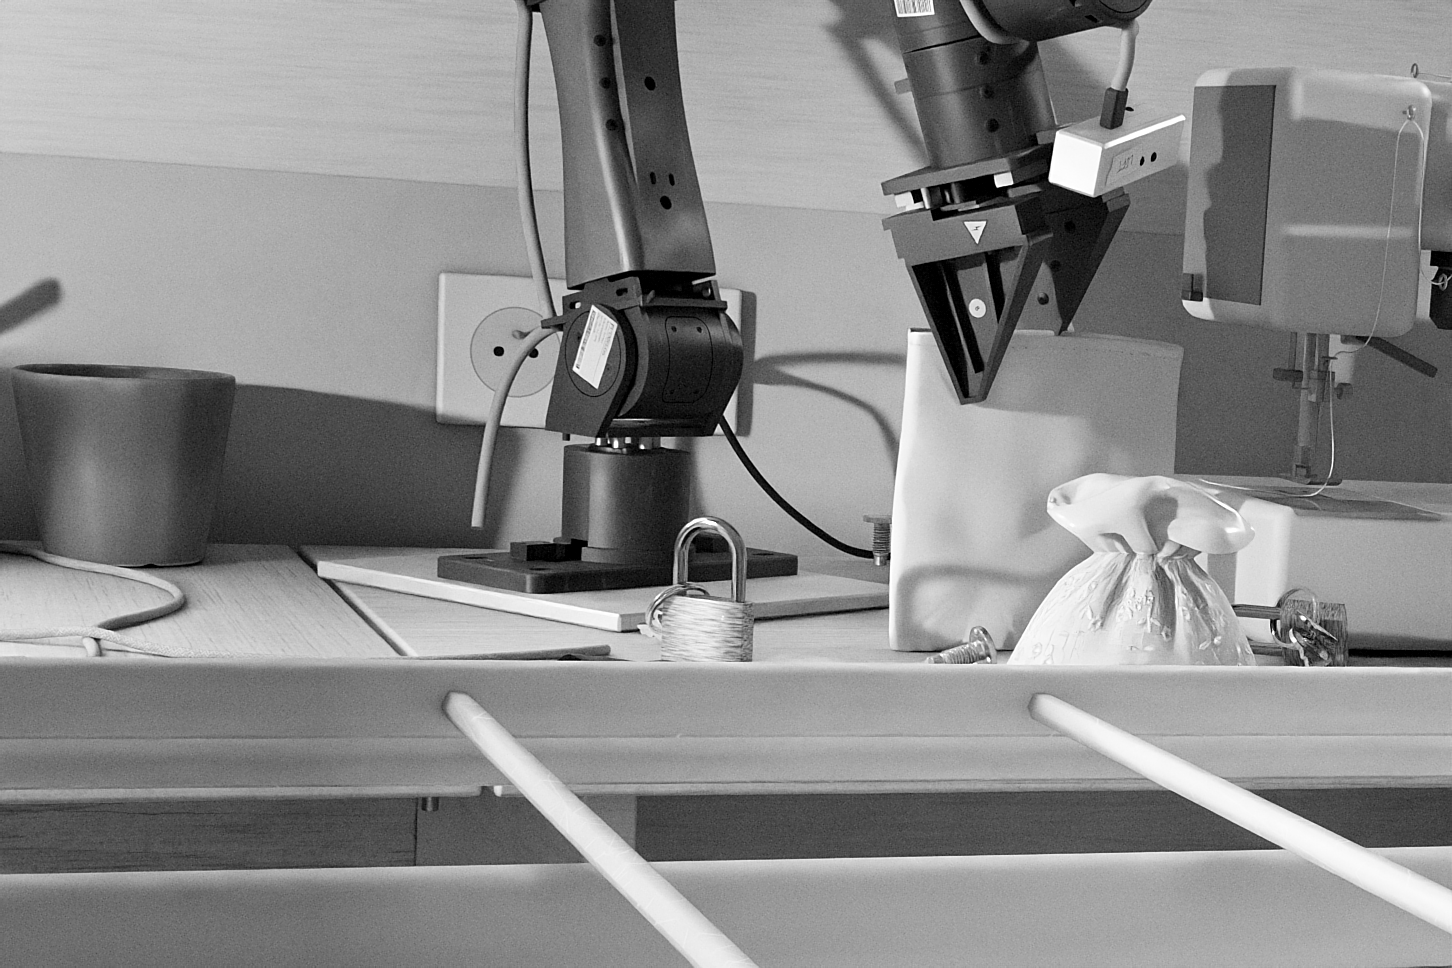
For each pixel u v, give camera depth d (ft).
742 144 5.924
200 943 1.075
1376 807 6.547
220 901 1.082
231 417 5.681
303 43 5.516
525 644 4.742
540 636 4.833
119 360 5.584
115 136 5.496
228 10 5.436
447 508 5.872
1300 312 5.194
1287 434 6.563
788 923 1.163
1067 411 5.020
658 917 0.953
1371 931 1.264
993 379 4.888
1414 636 5.287
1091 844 6.292
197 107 5.517
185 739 1.292
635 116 5.193
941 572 4.945
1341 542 5.196
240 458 5.701
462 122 5.704
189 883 1.084
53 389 5.139
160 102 5.488
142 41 5.415
